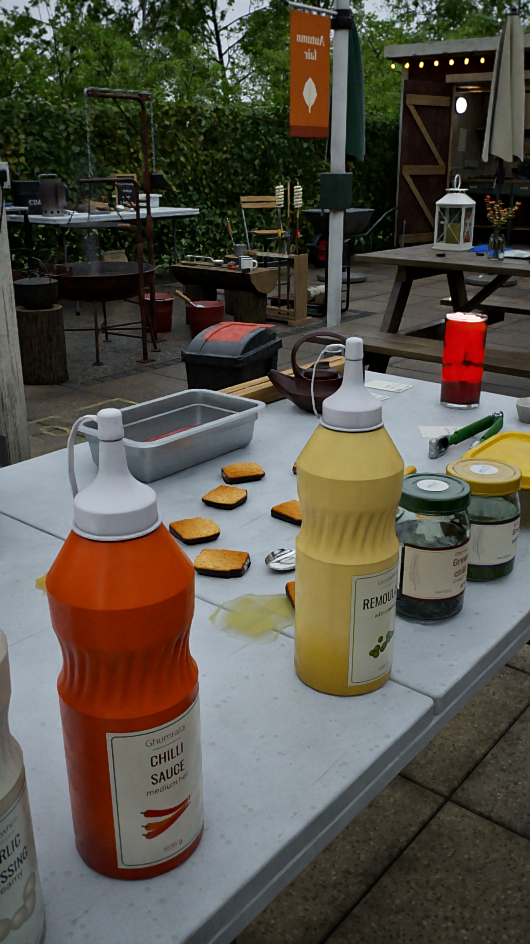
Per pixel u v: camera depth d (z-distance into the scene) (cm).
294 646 71.5
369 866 145.7
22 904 43.5
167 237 851.4
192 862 52.4
